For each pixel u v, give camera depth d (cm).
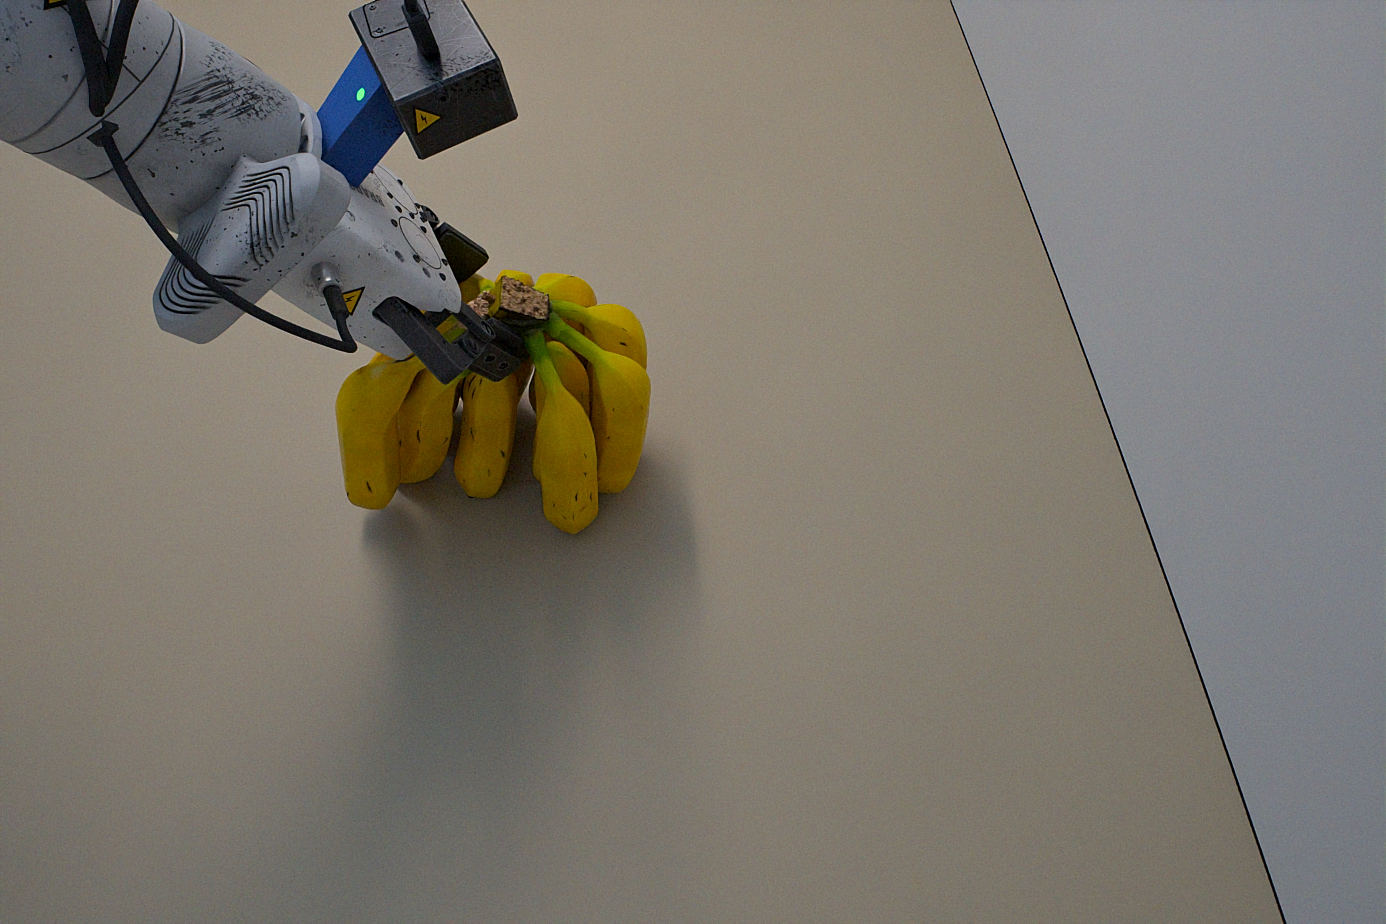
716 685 54.6
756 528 60.8
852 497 62.5
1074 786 52.0
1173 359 58.8
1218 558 54.3
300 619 55.8
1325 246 45.1
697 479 62.8
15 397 64.3
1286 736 48.3
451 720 52.7
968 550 60.5
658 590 58.0
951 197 80.5
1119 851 50.0
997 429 66.2
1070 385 68.9
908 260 75.8
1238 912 48.4
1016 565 60.0
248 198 32.6
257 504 60.2
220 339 68.1
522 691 53.9
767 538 60.4
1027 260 76.4
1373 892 42.1
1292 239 47.5
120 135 30.3
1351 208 43.3
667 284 73.0
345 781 50.5
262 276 33.0
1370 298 42.3
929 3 98.8
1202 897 48.8
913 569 59.5
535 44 91.2
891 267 75.2
